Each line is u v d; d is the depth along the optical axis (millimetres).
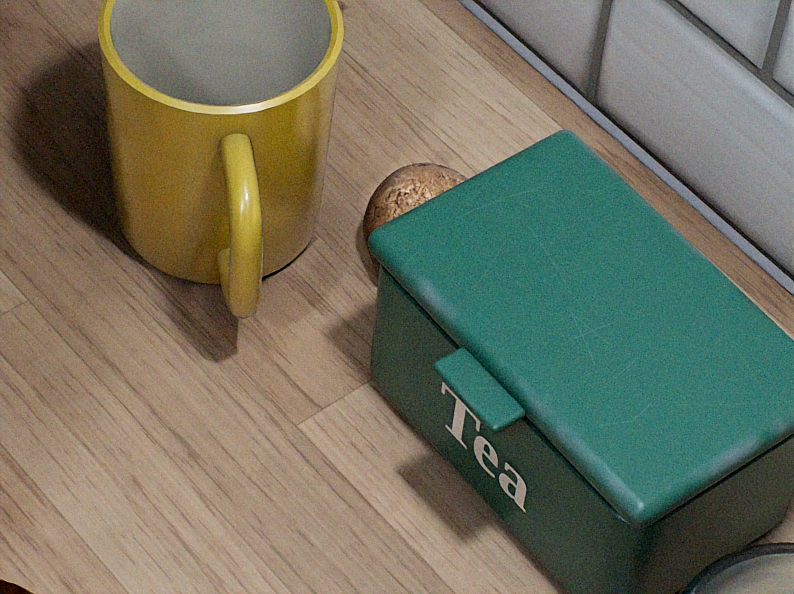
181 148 775
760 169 838
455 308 741
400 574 766
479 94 906
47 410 797
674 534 725
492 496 774
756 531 773
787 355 739
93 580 756
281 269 844
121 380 807
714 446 714
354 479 789
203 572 761
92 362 811
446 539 776
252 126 767
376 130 890
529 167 781
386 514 781
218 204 796
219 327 825
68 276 835
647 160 895
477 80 910
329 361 819
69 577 757
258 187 759
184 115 761
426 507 783
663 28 844
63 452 787
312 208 831
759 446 719
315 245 852
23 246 842
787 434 726
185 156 778
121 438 792
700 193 875
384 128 891
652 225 769
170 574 760
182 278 833
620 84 881
